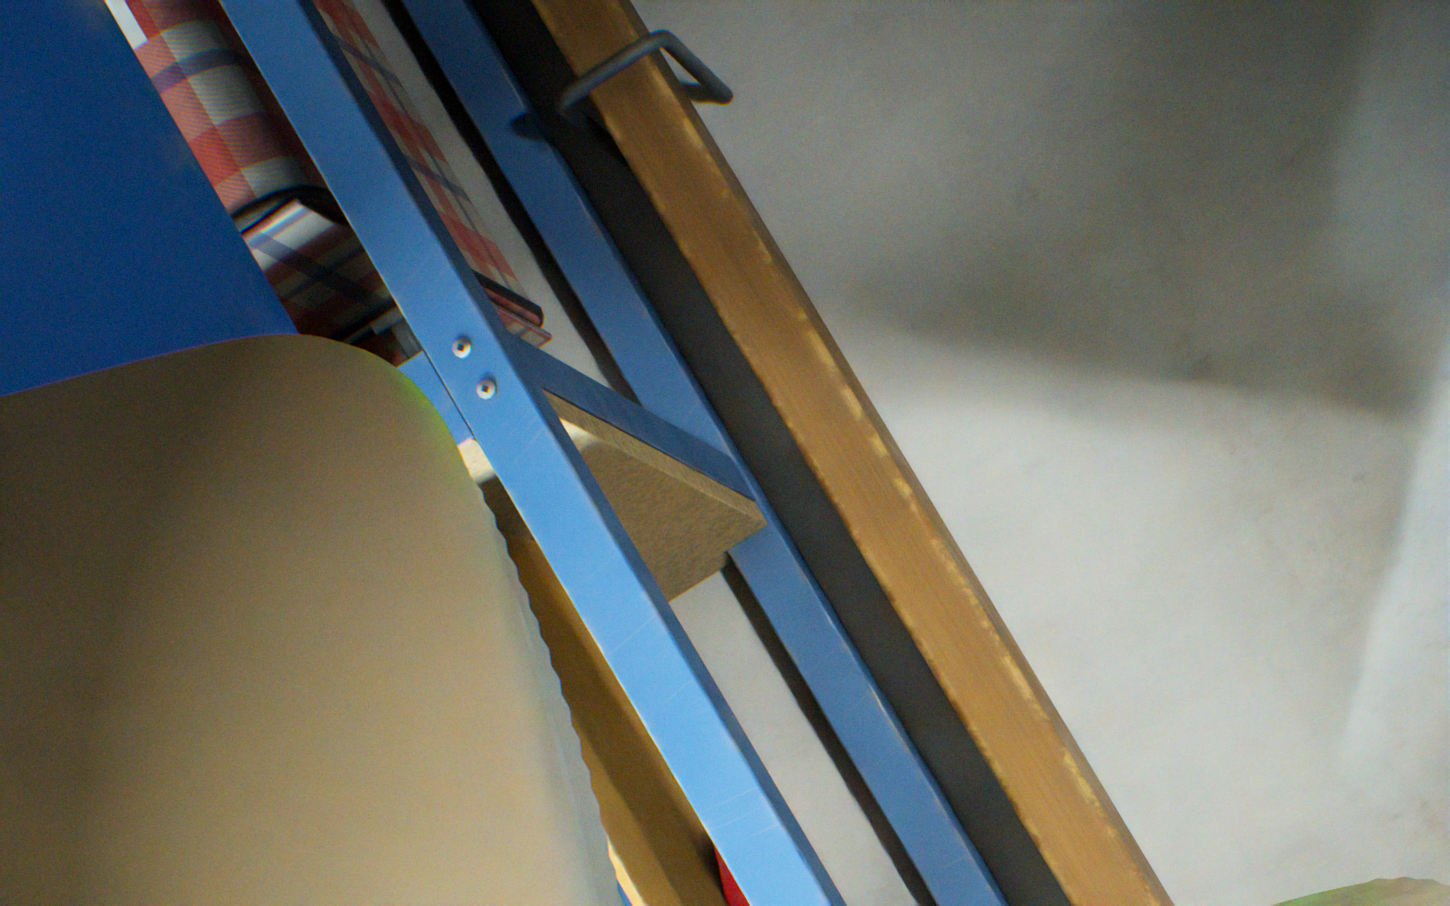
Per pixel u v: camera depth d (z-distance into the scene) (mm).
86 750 68
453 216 1826
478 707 67
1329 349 1929
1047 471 1953
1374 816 1921
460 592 70
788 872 1490
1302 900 149
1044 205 1956
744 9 1985
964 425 1961
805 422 1854
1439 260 1921
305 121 1531
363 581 71
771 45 1982
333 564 72
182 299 298
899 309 1968
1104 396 1949
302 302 1665
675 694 1500
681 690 1499
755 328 1859
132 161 301
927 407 1964
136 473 76
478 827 65
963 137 1964
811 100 1978
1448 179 1921
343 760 66
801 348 1855
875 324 1970
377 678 68
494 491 1608
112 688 69
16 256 291
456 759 66
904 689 1963
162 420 78
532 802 65
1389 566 1922
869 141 1972
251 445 76
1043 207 1956
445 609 70
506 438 1514
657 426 1779
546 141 1966
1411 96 1925
